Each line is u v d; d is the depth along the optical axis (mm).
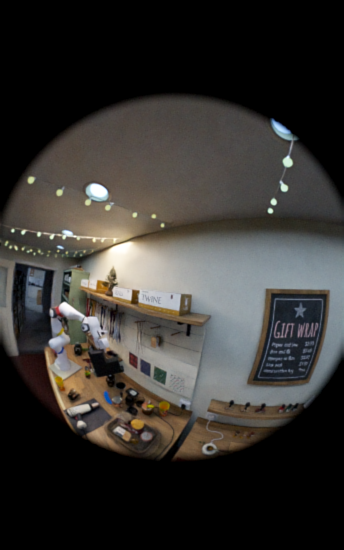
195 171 347
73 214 601
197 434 306
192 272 712
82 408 289
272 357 380
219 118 107
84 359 911
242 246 582
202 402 491
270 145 132
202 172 347
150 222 792
